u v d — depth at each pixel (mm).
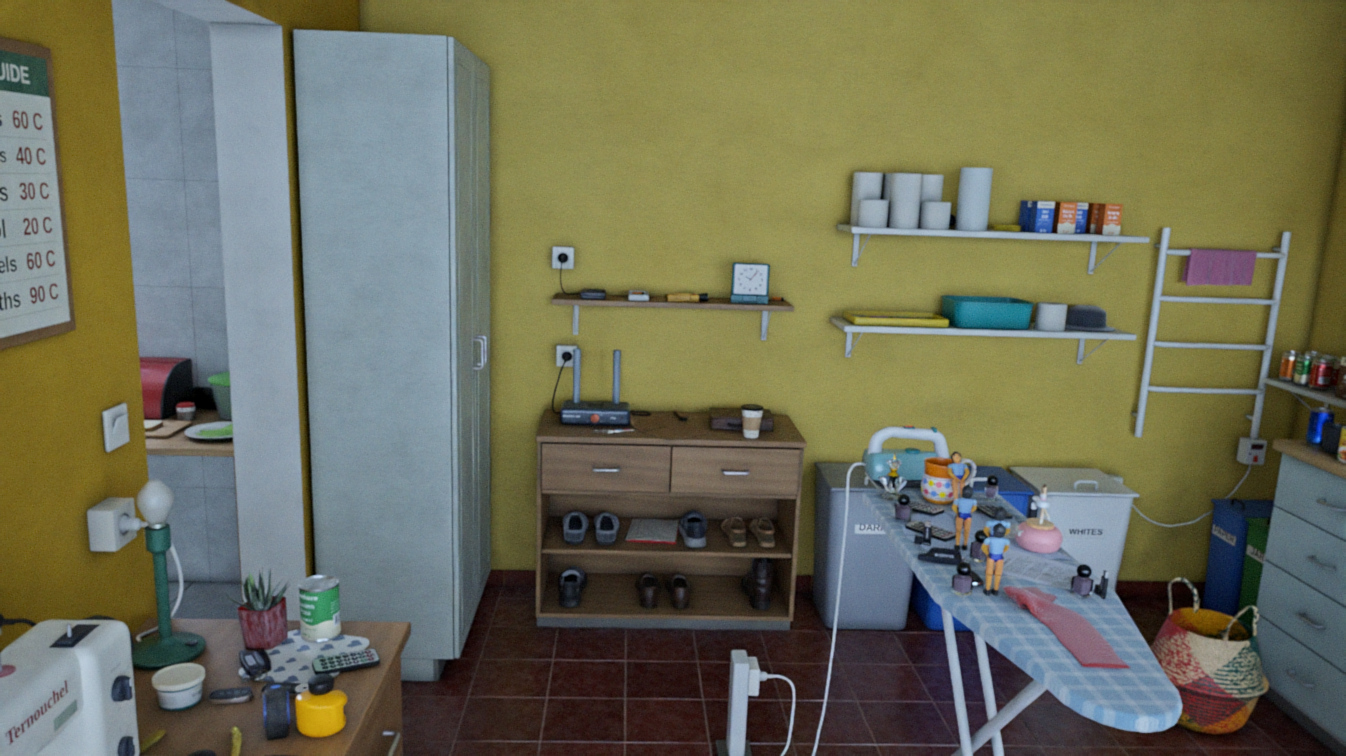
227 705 1654
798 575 4052
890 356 3884
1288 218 3832
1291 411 3998
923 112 3693
